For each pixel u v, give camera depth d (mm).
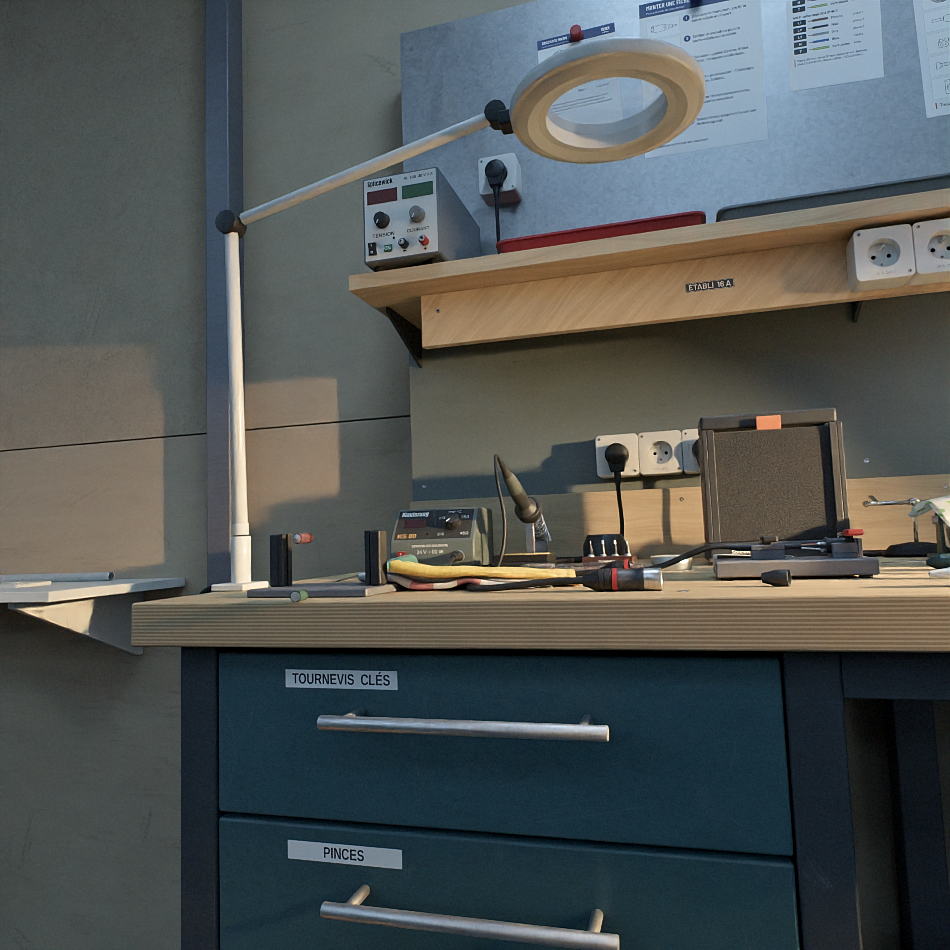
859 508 1149
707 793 548
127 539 1663
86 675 1667
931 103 1179
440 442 1372
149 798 1596
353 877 621
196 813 668
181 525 1626
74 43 1820
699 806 549
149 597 1635
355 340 1540
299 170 1609
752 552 694
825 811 525
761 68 1258
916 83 1188
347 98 1589
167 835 1577
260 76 1657
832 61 1227
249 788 655
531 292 1144
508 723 554
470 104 1406
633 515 1245
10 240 1830
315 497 1538
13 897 1677
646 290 1094
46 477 1742
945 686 515
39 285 1792
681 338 1262
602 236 1080
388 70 1566
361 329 1538
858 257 971
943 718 1190
